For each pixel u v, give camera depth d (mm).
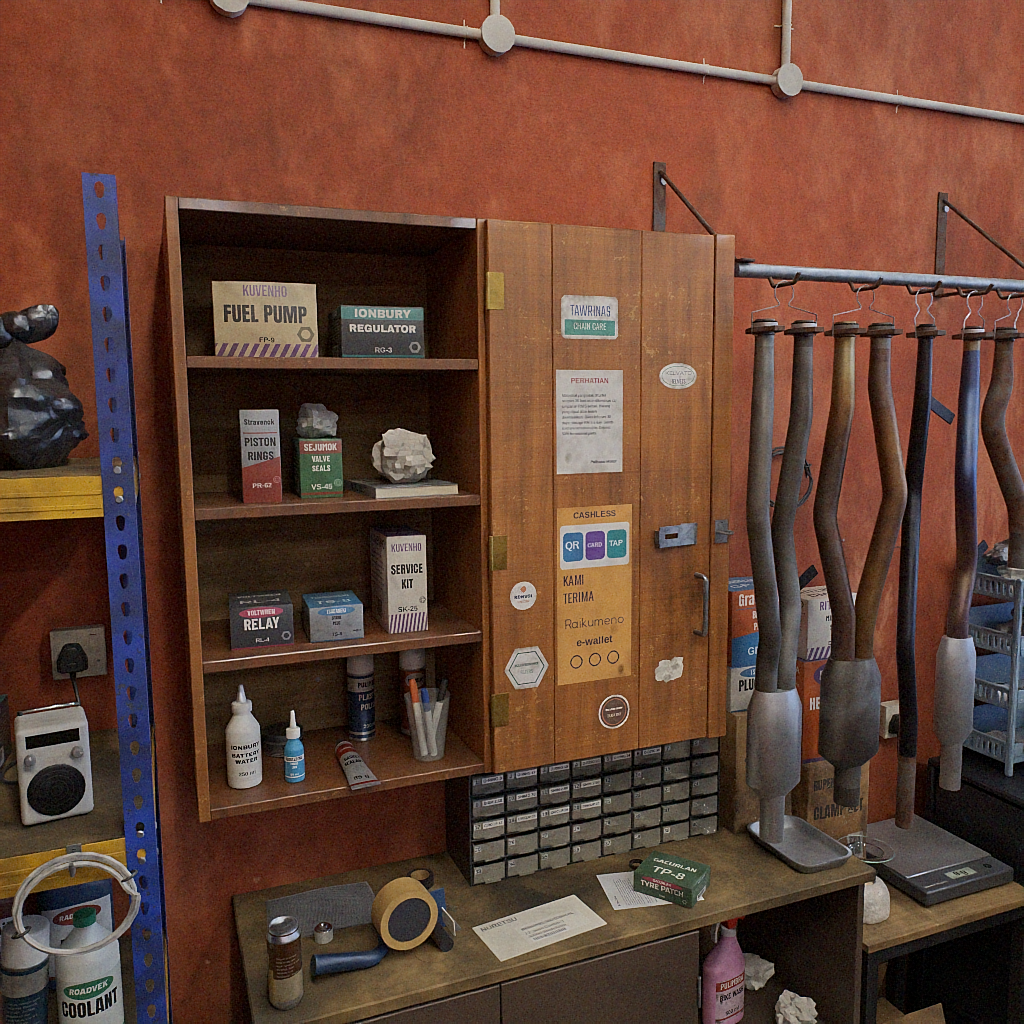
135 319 1552
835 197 2086
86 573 1565
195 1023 1723
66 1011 1313
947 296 2220
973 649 1900
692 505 1649
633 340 1566
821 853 1848
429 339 1737
